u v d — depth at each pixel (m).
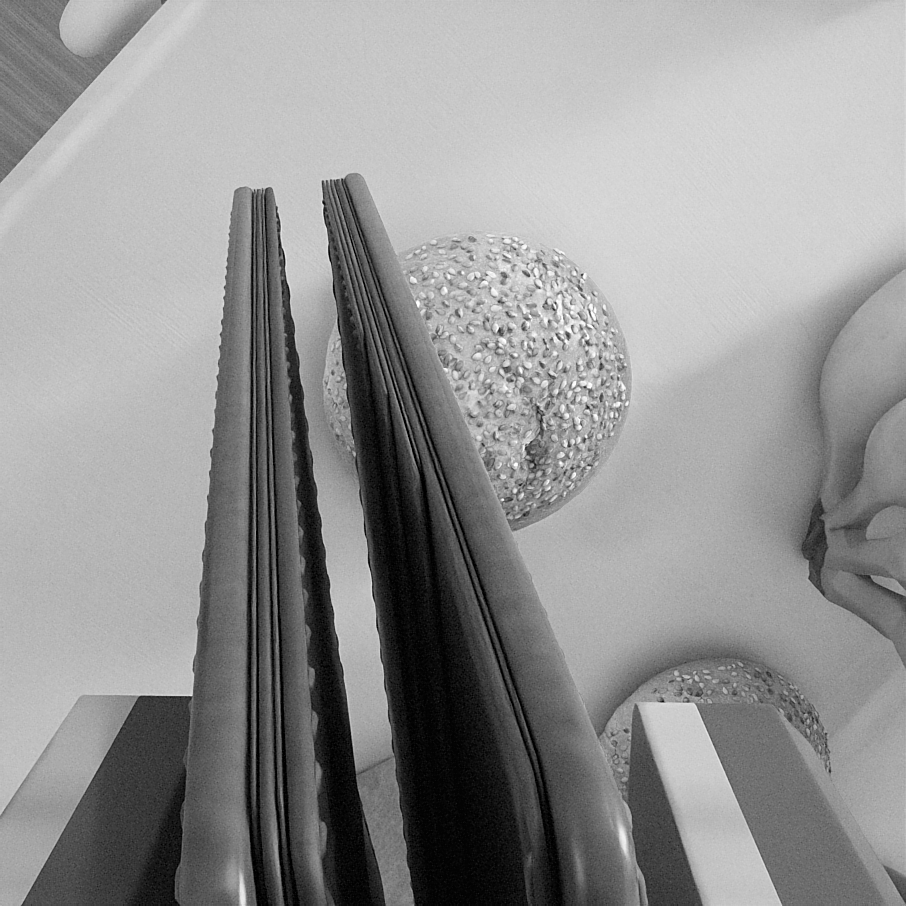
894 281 0.397
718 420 0.410
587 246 0.378
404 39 0.344
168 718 0.079
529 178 0.366
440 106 0.353
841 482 0.415
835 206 0.394
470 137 0.358
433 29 0.345
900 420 0.383
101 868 0.062
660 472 0.411
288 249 0.356
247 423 0.092
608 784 0.052
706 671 0.425
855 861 0.064
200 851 0.050
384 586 0.133
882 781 0.483
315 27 0.337
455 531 0.074
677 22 0.362
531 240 0.360
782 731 0.078
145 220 0.343
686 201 0.381
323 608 0.124
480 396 0.344
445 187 0.361
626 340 0.392
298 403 0.139
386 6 0.340
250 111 0.340
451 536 0.073
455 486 0.078
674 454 0.410
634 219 0.379
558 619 0.421
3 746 0.385
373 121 0.350
